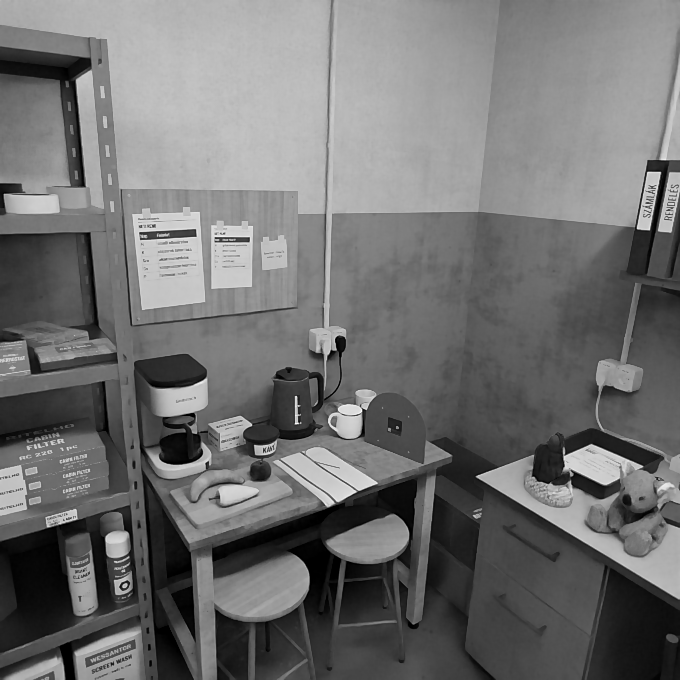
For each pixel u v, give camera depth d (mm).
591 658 1549
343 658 1988
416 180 2268
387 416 1892
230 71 1750
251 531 1567
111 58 1563
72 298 1671
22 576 1678
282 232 1984
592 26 1961
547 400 2333
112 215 1279
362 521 1999
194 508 1533
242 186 1871
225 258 1891
